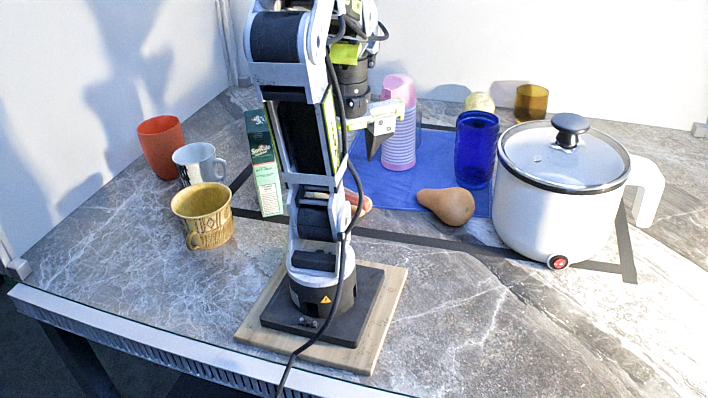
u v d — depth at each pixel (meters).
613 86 1.139
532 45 1.151
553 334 0.664
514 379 0.610
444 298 0.733
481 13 1.147
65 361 0.947
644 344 0.636
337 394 0.609
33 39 0.802
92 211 0.953
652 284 0.727
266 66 0.466
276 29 0.447
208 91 1.355
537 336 0.664
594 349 0.638
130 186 1.023
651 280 0.734
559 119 0.723
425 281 0.764
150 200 0.976
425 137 1.139
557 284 0.742
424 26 1.209
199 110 1.321
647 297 0.706
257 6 0.475
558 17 1.095
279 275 0.770
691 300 0.693
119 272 0.804
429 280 0.765
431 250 0.822
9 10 0.744
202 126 1.240
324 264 0.639
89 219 0.931
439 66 1.255
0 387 1.589
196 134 1.205
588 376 0.603
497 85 1.234
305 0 0.533
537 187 0.698
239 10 1.337
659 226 0.841
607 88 1.147
